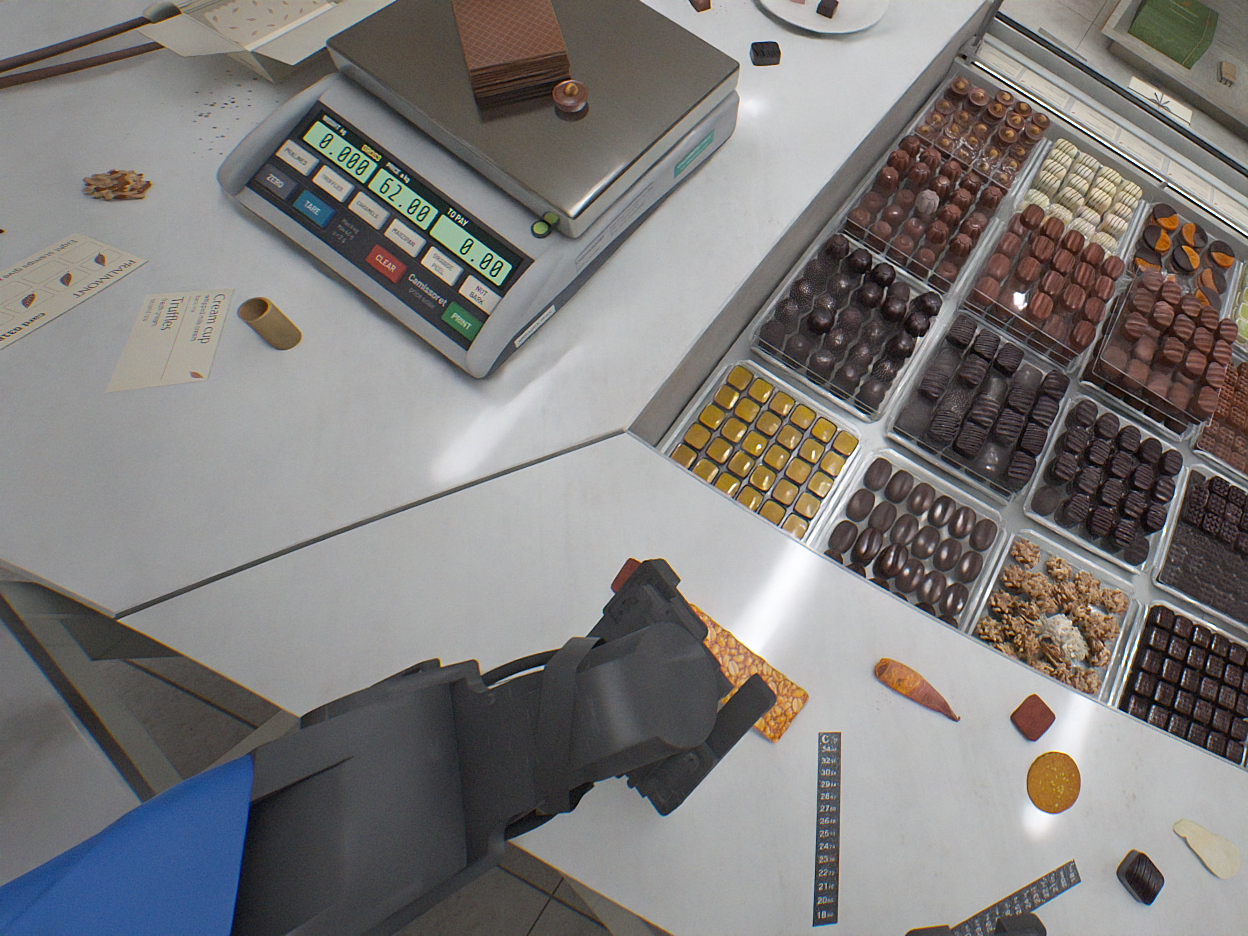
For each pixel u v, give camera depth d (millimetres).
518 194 564
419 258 543
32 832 350
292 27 652
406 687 249
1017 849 514
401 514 484
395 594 457
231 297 511
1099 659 746
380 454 499
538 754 248
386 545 470
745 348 820
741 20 896
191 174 547
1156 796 572
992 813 524
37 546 406
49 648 395
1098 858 529
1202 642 783
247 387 485
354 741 222
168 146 552
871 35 965
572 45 639
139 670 916
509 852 948
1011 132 1078
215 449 459
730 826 458
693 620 398
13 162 508
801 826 474
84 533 415
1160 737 604
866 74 923
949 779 528
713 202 744
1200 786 589
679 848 440
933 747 539
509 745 259
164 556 421
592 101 615
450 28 597
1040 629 740
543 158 568
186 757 890
